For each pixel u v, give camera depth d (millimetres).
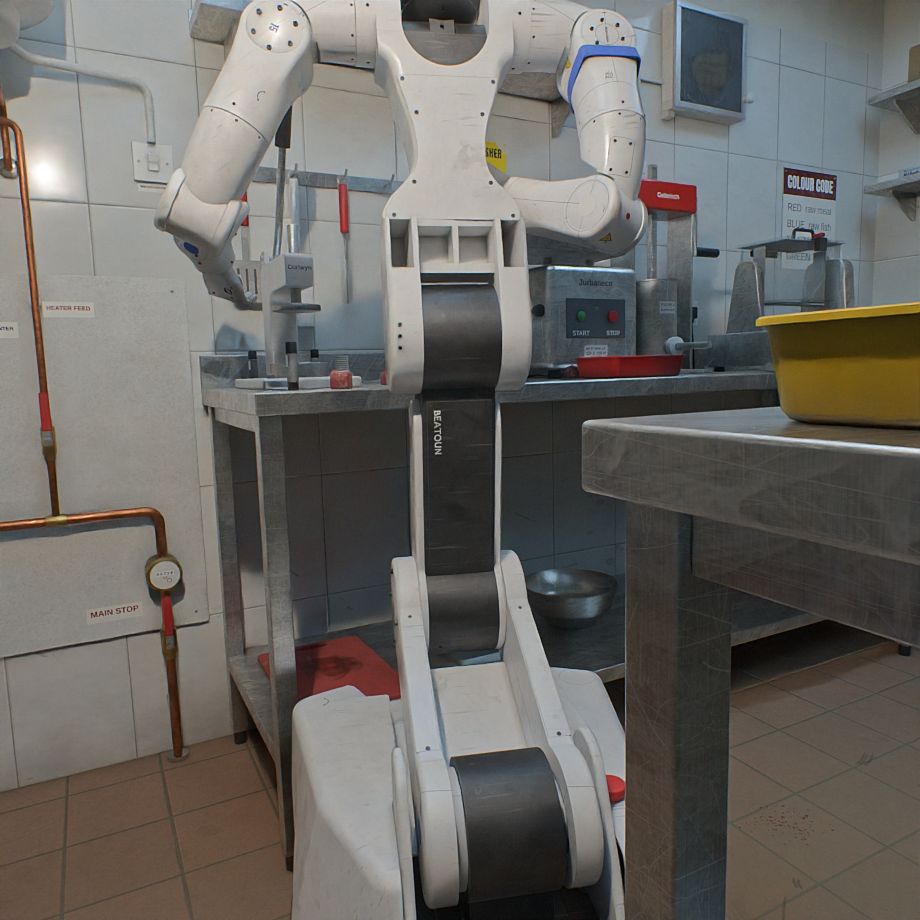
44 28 1521
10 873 1354
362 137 1864
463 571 1090
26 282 1538
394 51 978
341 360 1722
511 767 830
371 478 1968
